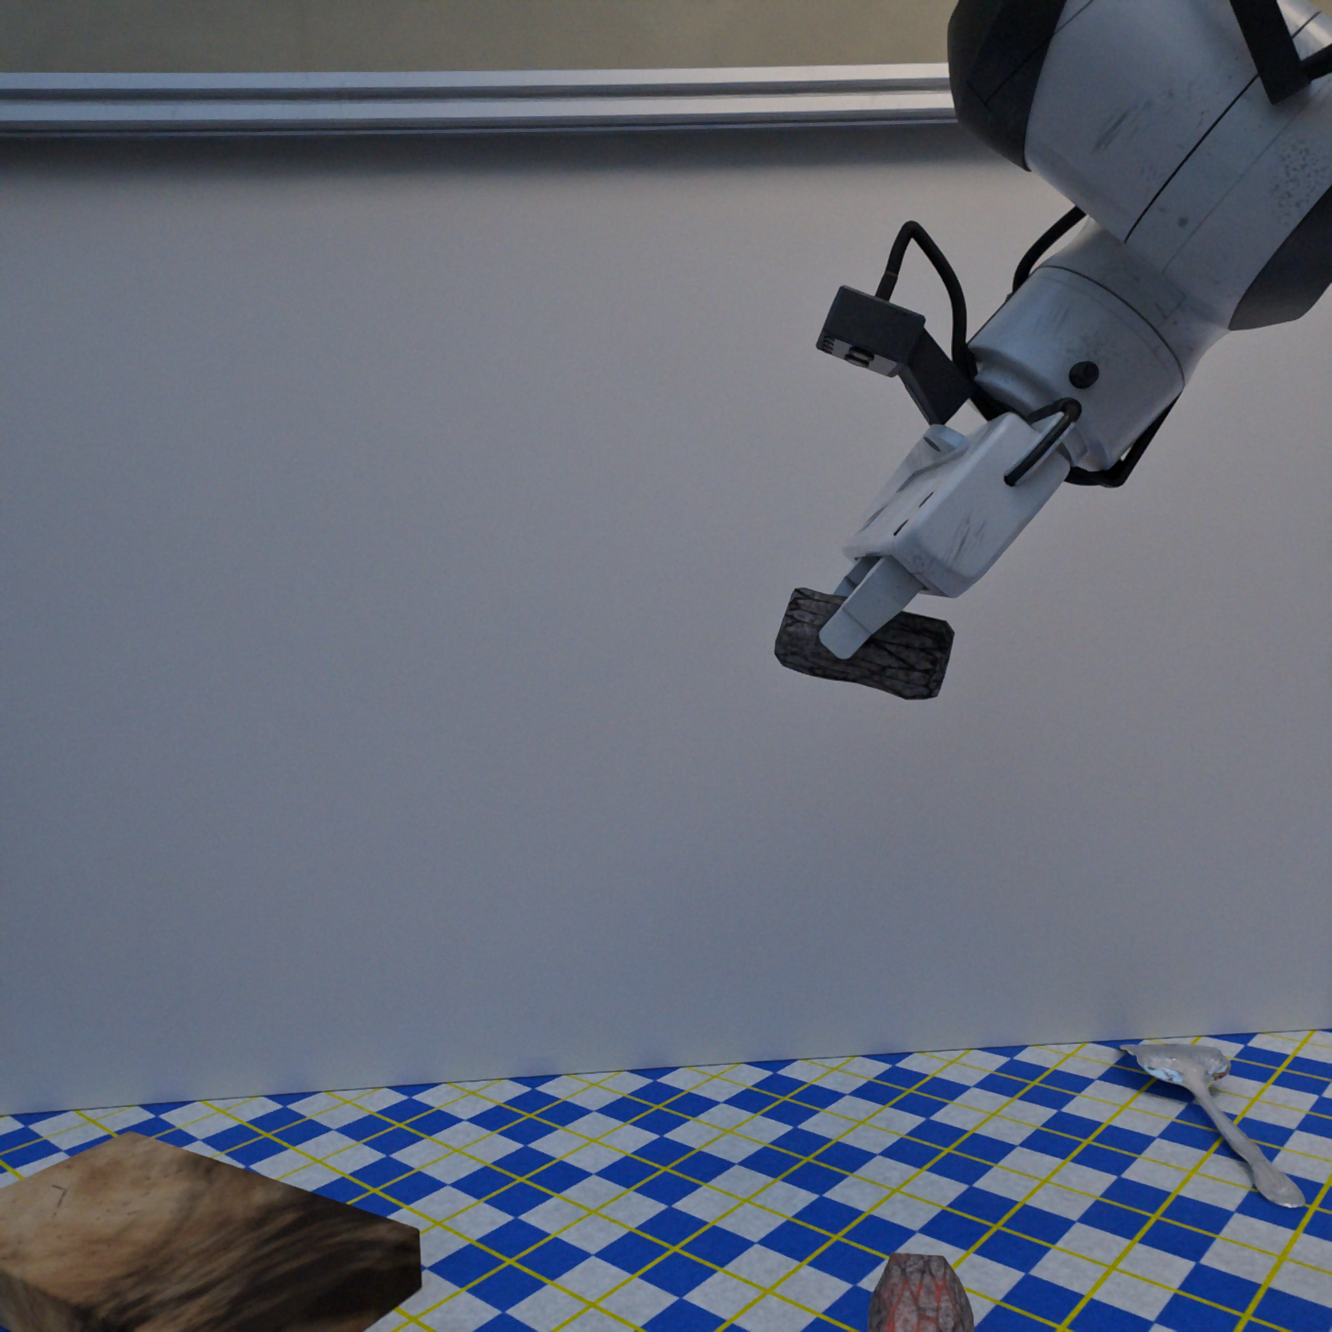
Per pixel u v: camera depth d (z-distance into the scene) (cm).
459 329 77.3
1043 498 45.9
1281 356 80.6
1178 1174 63.9
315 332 76.8
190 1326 49.2
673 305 78.0
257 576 77.3
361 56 81.8
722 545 79.0
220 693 77.6
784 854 80.4
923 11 84.5
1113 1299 53.1
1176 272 45.8
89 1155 65.2
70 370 76.0
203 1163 63.5
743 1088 76.9
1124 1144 67.4
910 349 52.8
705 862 80.1
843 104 75.1
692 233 77.9
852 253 78.6
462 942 79.4
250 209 76.2
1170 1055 74.0
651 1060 80.6
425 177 76.7
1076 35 42.5
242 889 78.3
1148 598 81.0
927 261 78.9
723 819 80.0
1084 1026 82.2
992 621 80.4
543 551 78.4
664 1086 77.7
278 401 76.9
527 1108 75.3
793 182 78.1
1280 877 82.5
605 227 77.5
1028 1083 76.0
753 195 78.0
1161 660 81.2
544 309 77.6
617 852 79.7
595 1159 68.0
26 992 77.8
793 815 80.3
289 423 77.0
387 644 78.1
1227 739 81.8
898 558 48.3
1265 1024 83.0
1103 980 82.1
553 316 77.6
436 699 78.4
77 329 75.9
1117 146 43.4
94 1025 78.2
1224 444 80.7
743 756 79.9
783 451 79.0
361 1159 69.4
